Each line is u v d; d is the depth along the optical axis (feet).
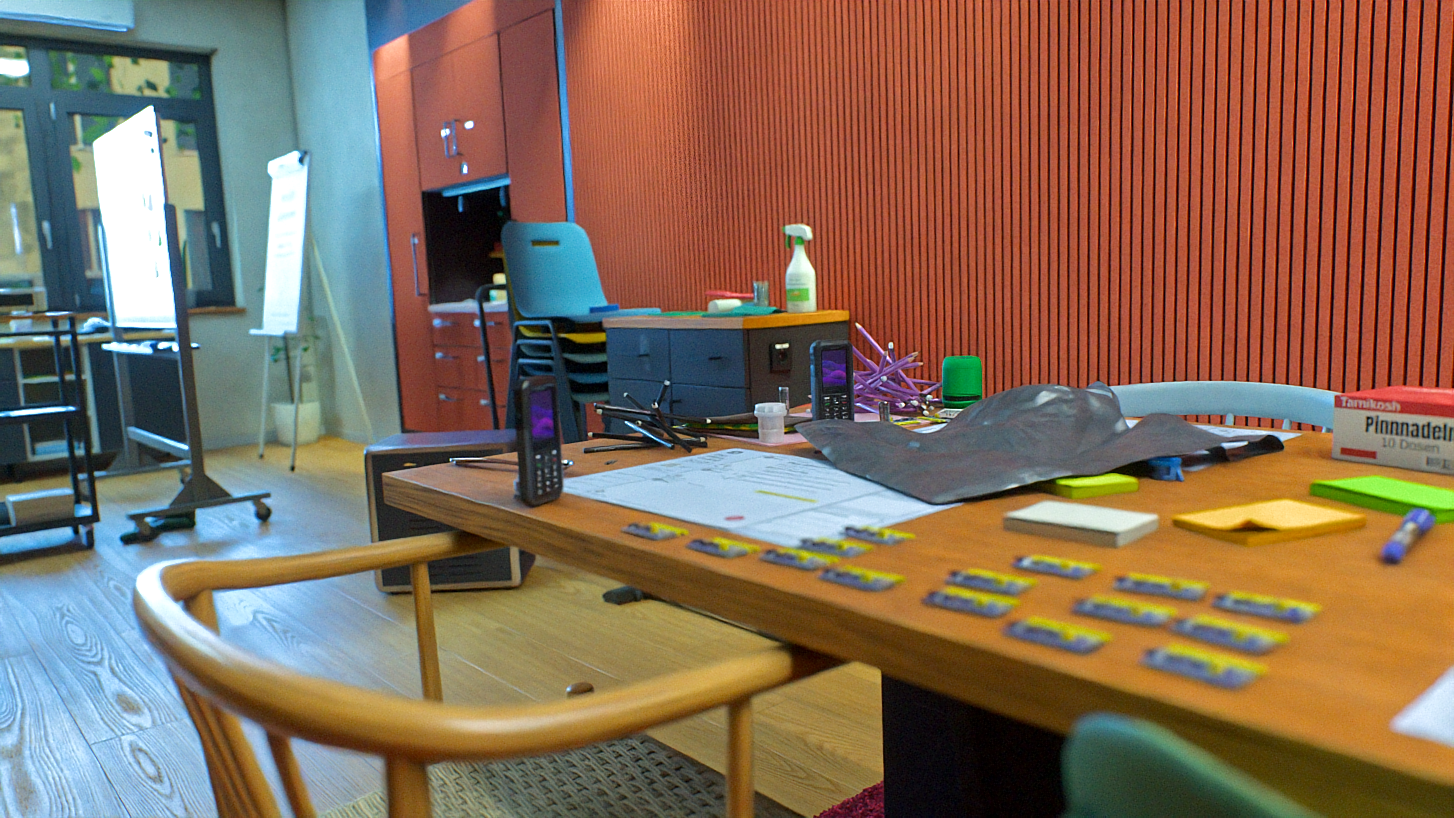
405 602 10.634
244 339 22.541
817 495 3.360
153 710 8.083
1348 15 6.834
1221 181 7.578
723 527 2.979
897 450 3.873
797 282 10.351
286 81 22.726
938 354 9.723
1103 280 8.373
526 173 14.977
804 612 2.347
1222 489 3.229
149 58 21.597
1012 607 2.190
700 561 2.653
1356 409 3.547
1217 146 7.570
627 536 2.948
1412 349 6.781
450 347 17.516
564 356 11.651
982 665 1.982
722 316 9.975
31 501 13.172
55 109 20.457
